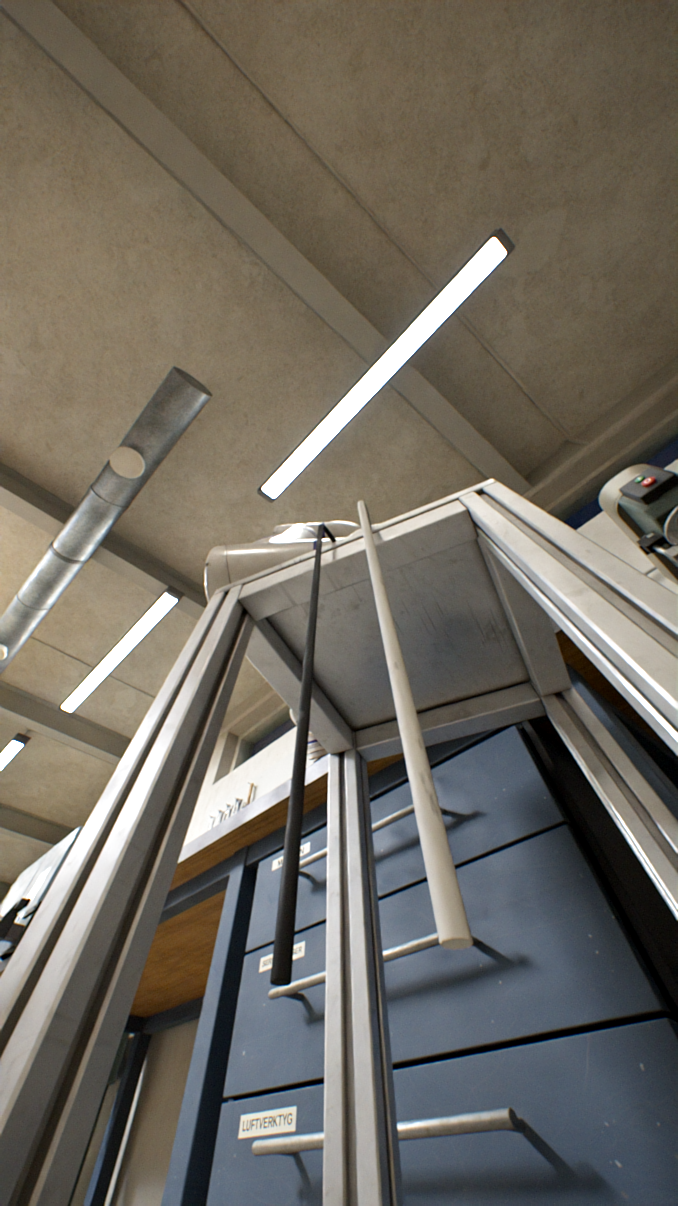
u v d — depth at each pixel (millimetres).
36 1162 142
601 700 617
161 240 1971
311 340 2183
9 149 1812
